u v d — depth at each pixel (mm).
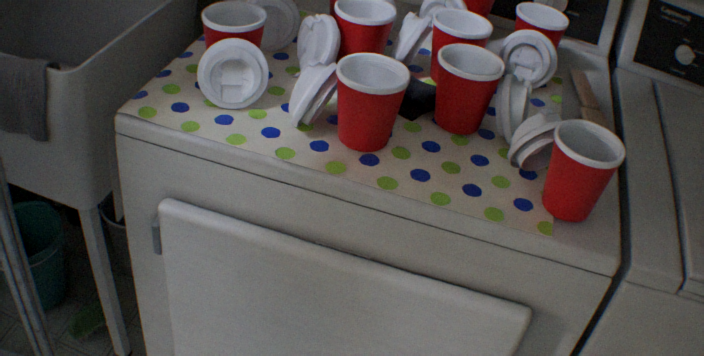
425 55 1093
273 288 911
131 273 1822
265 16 903
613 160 762
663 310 767
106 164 1269
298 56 992
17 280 1162
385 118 818
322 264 853
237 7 938
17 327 1615
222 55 850
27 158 1224
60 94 1075
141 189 931
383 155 856
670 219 822
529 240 769
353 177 814
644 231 796
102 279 1411
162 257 1006
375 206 812
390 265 864
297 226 875
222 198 889
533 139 802
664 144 979
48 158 1198
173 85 929
